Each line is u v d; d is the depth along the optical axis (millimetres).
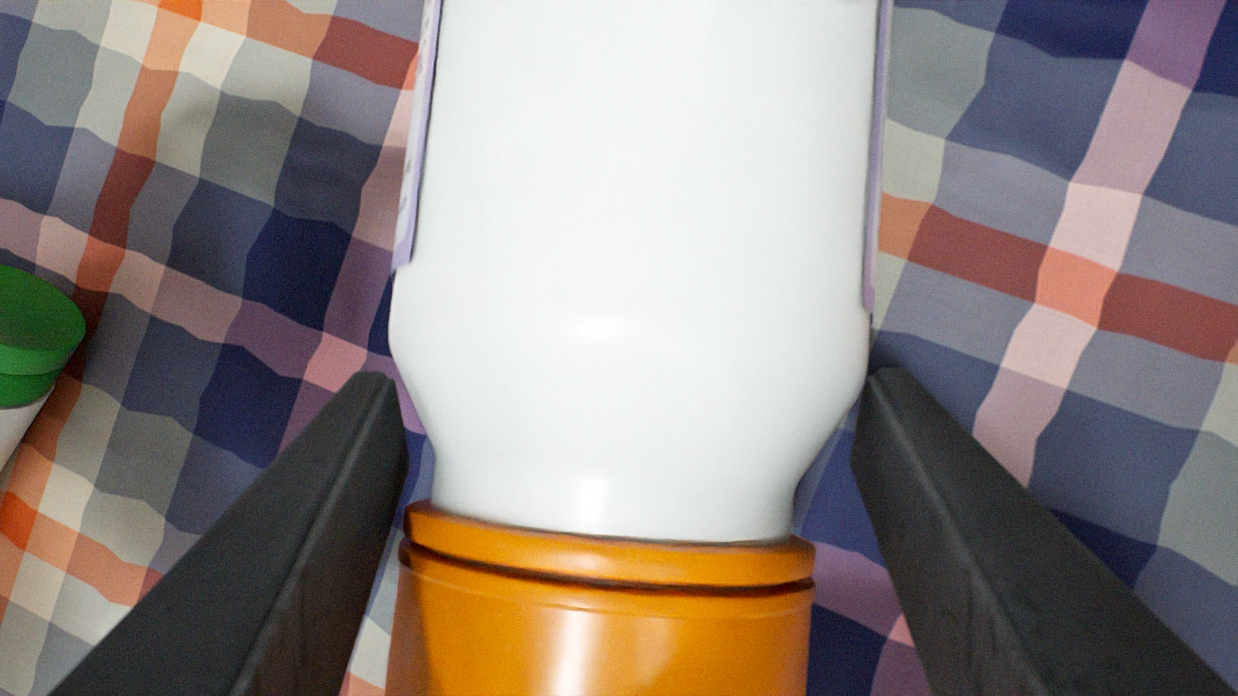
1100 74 178
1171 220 175
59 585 238
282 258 223
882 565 188
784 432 79
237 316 226
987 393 183
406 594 83
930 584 74
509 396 75
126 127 234
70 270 238
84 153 237
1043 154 181
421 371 82
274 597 65
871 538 188
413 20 214
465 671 75
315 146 221
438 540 79
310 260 221
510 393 75
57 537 238
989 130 183
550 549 73
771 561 78
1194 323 174
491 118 77
